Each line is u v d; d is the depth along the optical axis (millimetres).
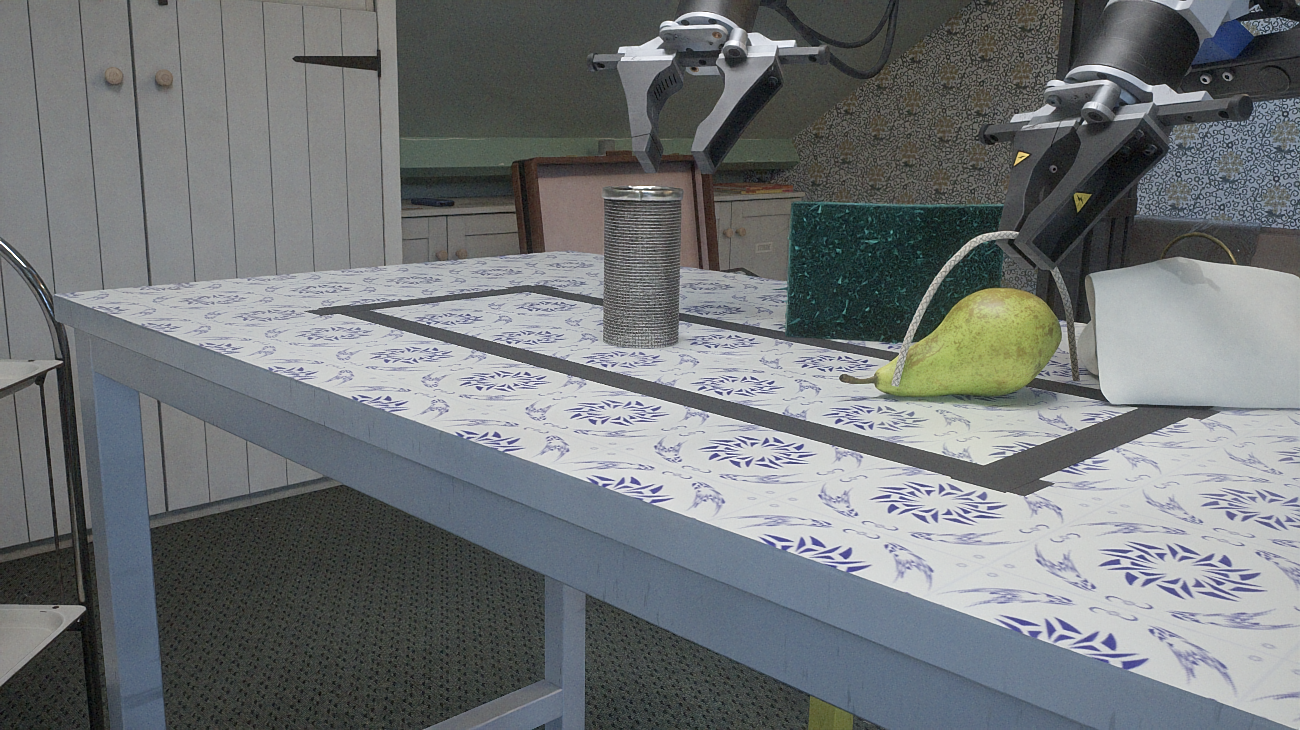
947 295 766
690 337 767
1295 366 602
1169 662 312
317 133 2474
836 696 394
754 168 4358
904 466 487
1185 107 576
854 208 749
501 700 1277
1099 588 362
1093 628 332
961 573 371
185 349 723
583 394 602
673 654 1871
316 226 2509
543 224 2817
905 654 359
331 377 629
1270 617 343
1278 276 640
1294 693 296
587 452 498
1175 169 3476
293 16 2392
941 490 456
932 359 596
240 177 2370
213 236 2351
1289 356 604
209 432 2416
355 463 609
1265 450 523
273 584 2116
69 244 2159
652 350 721
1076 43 1023
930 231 751
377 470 594
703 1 789
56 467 2211
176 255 2304
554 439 517
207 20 2269
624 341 728
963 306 601
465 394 597
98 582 940
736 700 1726
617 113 3671
